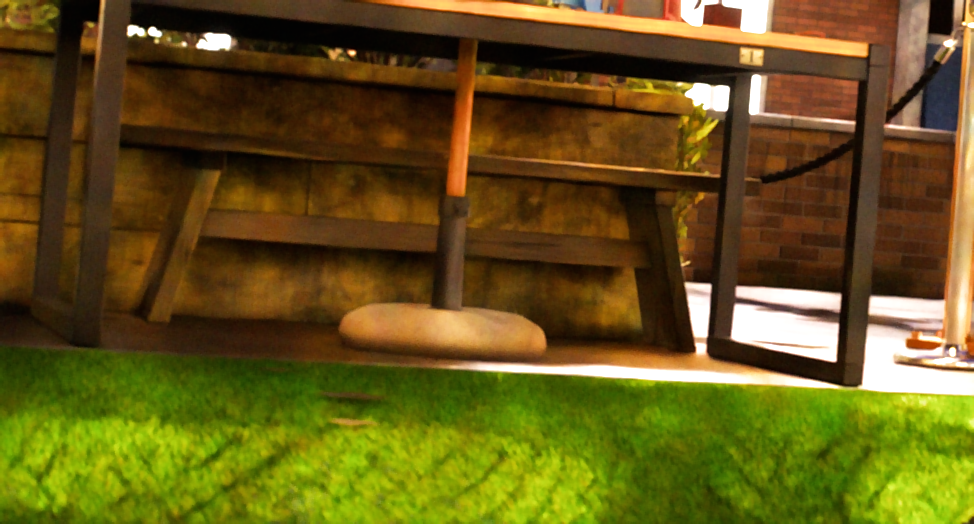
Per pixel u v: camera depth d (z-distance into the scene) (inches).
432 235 230.79
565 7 296.77
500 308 241.52
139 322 215.26
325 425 138.21
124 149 227.49
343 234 227.45
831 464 139.53
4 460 109.04
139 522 95.12
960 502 123.20
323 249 234.71
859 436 160.66
